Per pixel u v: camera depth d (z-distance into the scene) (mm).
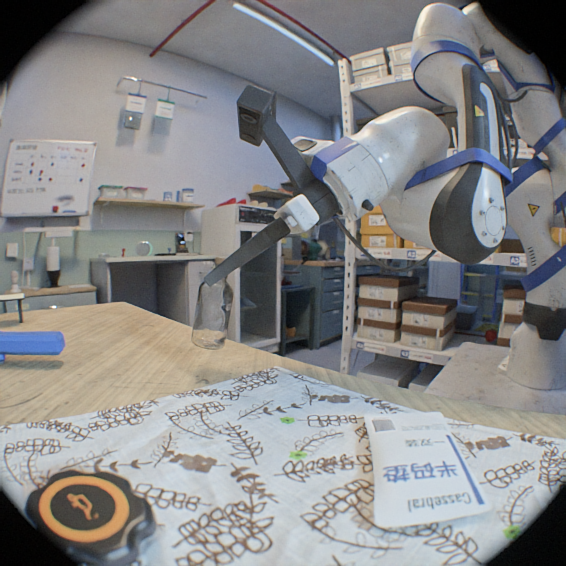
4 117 1181
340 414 253
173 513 126
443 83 281
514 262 913
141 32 1649
